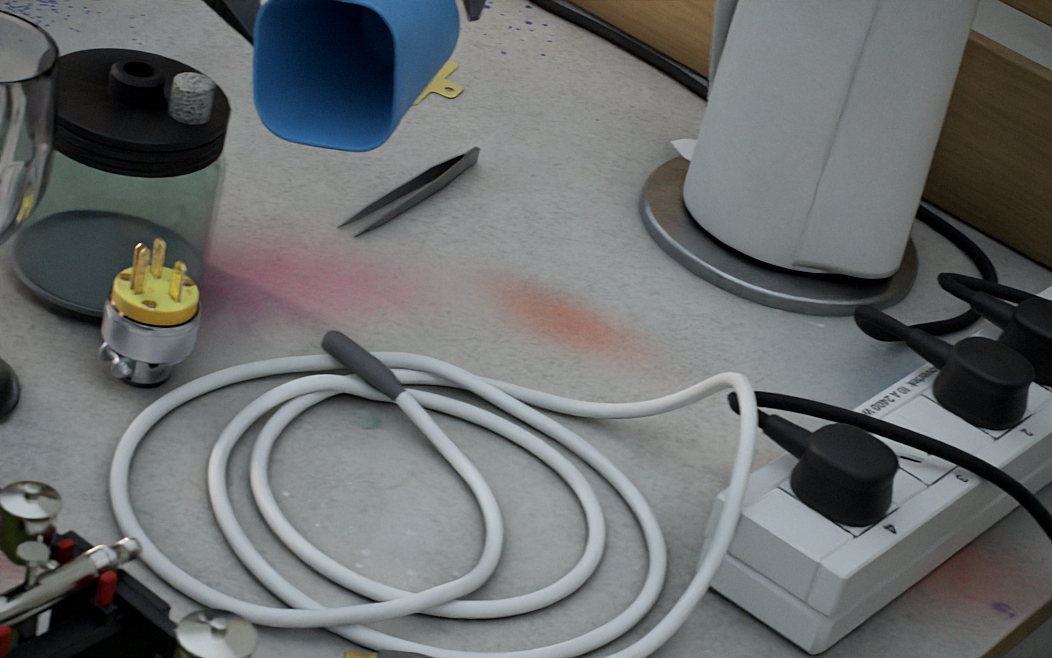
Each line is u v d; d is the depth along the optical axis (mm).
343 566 986
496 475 1073
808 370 1204
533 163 1318
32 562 801
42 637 819
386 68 1109
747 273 1253
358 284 1177
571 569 1029
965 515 1079
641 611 1006
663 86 1431
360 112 1062
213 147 1079
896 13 1183
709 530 1026
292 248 1191
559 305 1202
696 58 1448
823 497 1019
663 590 1031
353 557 1003
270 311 1140
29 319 1091
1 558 953
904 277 1287
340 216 1226
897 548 1024
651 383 1162
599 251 1255
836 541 1009
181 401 1059
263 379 1094
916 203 1256
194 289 1058
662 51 1462
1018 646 1108
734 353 1202
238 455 1043
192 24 1363
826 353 1221
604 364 1167
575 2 1491
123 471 1004
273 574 971
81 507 990
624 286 1232
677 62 1463
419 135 1315
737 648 1010
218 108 1091
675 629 995
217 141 1082
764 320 1235
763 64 1219
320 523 1017
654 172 1323
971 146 1352
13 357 1065
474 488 1053
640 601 1009
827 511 1019
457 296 1188
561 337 1178
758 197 1244
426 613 980
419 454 1073
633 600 1021
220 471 1019
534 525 1049
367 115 1059
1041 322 1149
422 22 1040
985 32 1568
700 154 1274
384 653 942
